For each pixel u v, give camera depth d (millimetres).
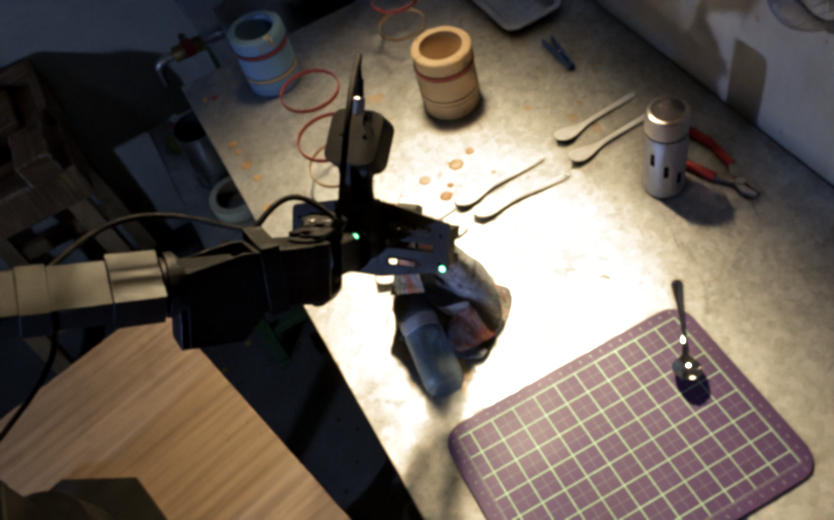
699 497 776
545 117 1118
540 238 996
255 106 1241
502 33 1241
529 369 892
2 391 2067
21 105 1735
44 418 927
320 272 608
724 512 764
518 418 857
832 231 929
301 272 598
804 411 811
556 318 925
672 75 1123
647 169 976
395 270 709
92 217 1722
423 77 1097
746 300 896
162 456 871
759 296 896
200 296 566
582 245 979
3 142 1670
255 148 1184
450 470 839
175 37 1925
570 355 894
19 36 1750
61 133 1657
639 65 1146
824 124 929
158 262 569
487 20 1266
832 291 884
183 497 838
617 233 981
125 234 2231
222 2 1481
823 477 770
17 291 522
